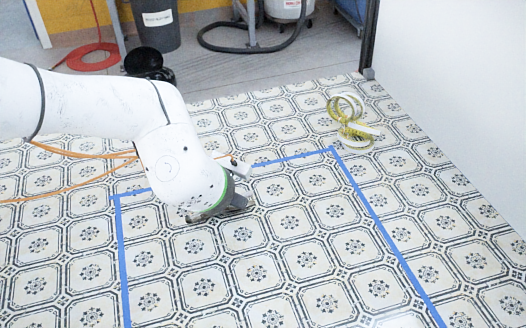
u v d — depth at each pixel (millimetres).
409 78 1287
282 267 963
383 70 1418
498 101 975
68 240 1037
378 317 872
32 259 1002
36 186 1171
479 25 980
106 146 1280
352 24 3318
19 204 1126
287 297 910
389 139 1258
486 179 1066
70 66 3185
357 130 1250
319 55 3202
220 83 2982
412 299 897
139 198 1127
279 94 1439
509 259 957
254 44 3315
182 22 3604
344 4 3301
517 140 947
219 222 1060
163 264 979
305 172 1173
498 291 903
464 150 1121
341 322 867
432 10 1122
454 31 1061
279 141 1269
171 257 992
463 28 1030
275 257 982
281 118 1346
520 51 889
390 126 1300
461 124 1110
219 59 3211
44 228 1066
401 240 1004
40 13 3265
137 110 745
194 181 746
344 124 1314
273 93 1444
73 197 1137
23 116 618
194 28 3581
